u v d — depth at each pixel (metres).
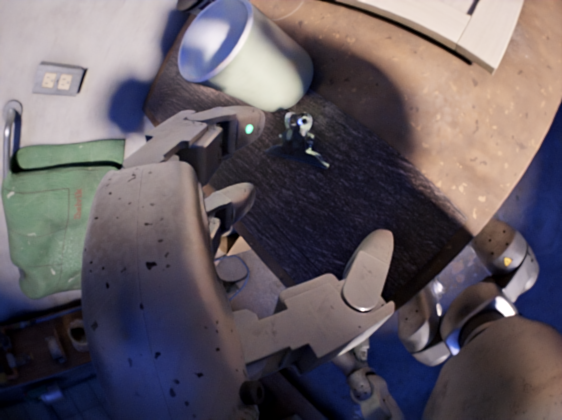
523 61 0.142
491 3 0.122
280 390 1.229
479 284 0.311
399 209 0.254
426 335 0.366
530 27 0.116
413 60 0.223
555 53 0.104
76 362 0.601
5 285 0.429
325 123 0.290
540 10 0.090
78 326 0.686
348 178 0.282
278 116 0.323
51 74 0.266
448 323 0.311
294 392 1.176
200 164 0.094
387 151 0.255
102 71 0.386
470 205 0.212
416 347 0.373
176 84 0.441
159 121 0.478
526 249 0.266
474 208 0.210
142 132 0.598
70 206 0.447
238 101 0.357
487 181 0.199
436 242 0.234
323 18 0.272
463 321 0.283
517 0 0.096
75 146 0.451
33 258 0.410
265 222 0.350
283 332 0.066
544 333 0.109
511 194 0.722
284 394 1.217
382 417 0.271
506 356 0.132
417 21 0.181
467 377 0.161
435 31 0.174
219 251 1.506
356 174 0.277
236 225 0.383
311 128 0.300
